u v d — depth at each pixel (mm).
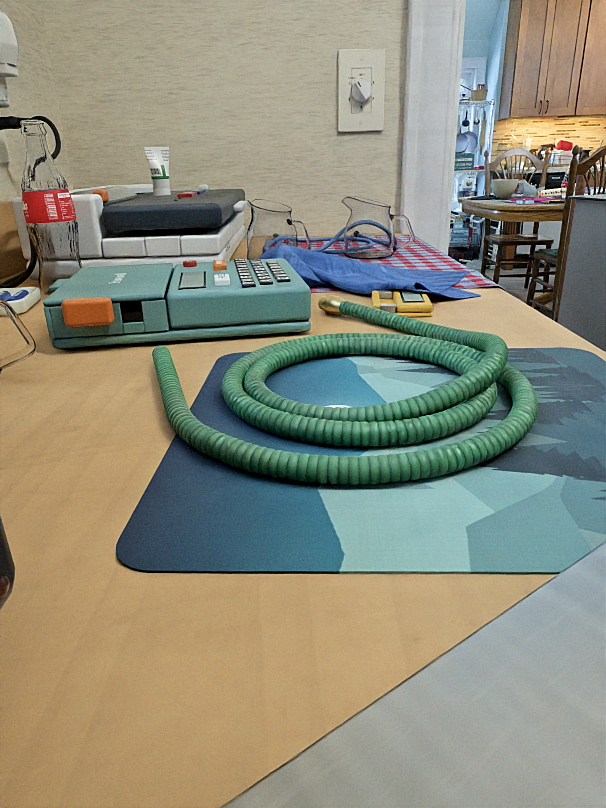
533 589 185
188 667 160
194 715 146
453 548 203
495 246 5589
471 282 628
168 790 129
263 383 331
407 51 949
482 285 608
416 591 185
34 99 890
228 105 988
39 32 916
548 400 323
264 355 381
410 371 373
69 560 205
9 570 138
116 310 428
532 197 4055
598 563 187
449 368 368
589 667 150
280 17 938
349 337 411
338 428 271
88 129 999
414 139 993
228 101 985
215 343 448
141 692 153
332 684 154
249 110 991
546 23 5062
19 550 211
